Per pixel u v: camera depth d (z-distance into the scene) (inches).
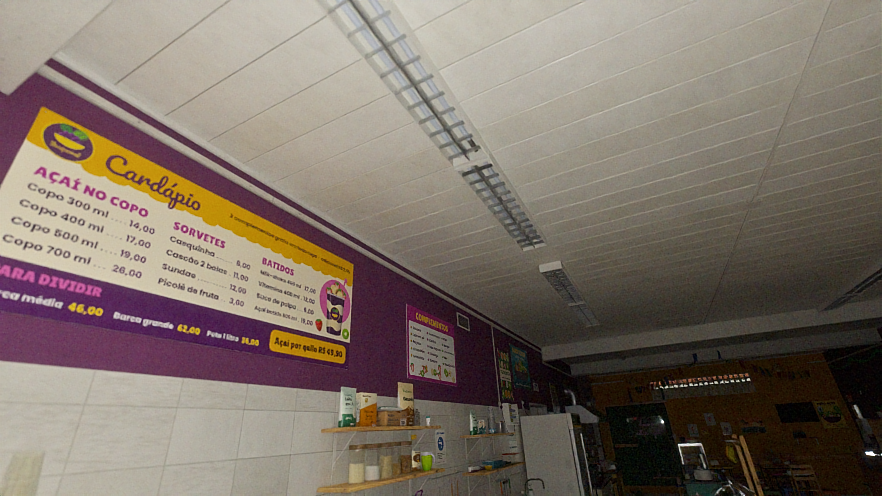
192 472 60.38
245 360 72.97
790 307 216.70
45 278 50.42
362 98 68.13
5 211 48.58
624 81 67.83
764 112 76.55
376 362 107.98
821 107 76.10
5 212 48.56
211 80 63.18
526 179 92.74
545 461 188.56
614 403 445.40
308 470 79.44
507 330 221.81
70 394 49.97
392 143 78.98
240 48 58.38
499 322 208.88
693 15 57.43
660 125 78.32
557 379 307.43
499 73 64.88
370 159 83.12
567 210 107.00
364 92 66.98
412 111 69.64
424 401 125.01
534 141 80.66
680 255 140.33
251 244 80.11
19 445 45.00
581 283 162.07
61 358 50.12
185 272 66.69
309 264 93.60
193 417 62.40
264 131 74.07
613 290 172.80
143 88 63.91
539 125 76.53
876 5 57.51
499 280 153.79
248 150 78.59
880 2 57.12
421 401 123.43
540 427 194.95
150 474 55.51
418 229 112.39
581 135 79.77
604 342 264.83
